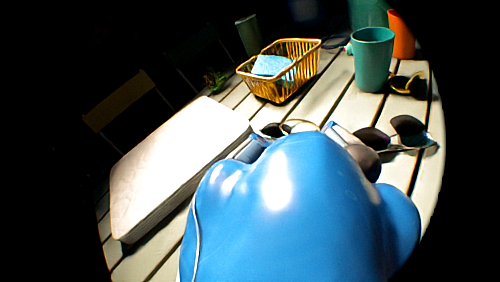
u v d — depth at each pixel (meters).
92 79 1.370
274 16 2.482
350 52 0.416
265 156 0.058
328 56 0.462
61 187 1.315
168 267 0.243
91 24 1.190
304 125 0.329
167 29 1.674
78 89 1.316
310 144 0.054
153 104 1.821
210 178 0.067
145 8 1.479
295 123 0.342
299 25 0.566
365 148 0.066
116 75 1.426
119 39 1.422
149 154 0.407
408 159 0.214
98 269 1.110
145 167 0.378
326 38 0.525
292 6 0.519
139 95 0.909
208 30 1.088
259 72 0.391
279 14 2.709
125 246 0.297
